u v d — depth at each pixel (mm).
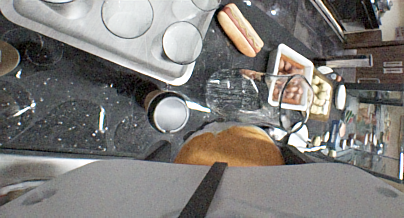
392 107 2720
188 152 86
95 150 225
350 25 3976
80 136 214
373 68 3282
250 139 97
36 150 175
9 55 143
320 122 804
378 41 3371
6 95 161
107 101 249
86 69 232
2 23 163
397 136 2479
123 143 257
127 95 273
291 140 602
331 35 3388
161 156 86
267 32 562
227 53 445
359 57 607
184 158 84
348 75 3625
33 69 184
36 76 185
